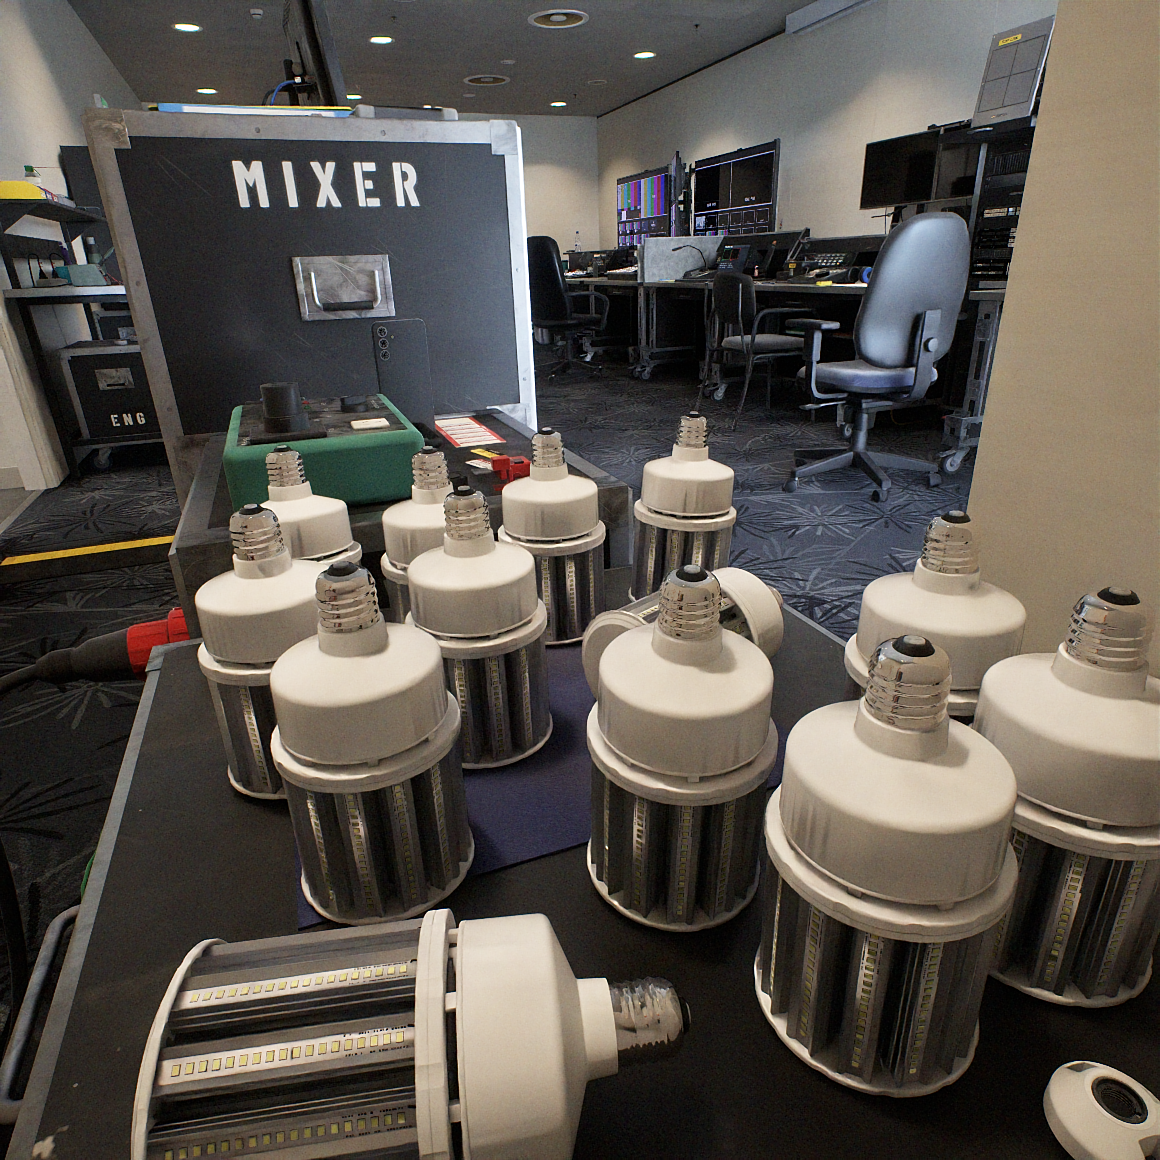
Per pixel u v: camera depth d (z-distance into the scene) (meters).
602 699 0.345
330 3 6.587
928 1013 0.282
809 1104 0.294
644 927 0.373
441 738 0.363
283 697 0.338
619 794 0.356
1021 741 0.305
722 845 0.351
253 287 1.205
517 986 0.249
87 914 0.396
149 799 0.478
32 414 3.538
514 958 0.257
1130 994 0.325
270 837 0.442
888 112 6.756
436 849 0.379
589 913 0.382
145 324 1.170
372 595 0.349
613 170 11.963
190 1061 0.233
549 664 0.614
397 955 0.258
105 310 4.902
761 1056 0.312
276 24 7.103
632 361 6.281
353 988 0.247
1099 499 0.557
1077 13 0.517
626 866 0.362
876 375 2.905
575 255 9.020
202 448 1.259
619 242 8.578
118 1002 0.346
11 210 3.364
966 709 0.384
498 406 1.409
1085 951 0.324
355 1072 0.241
